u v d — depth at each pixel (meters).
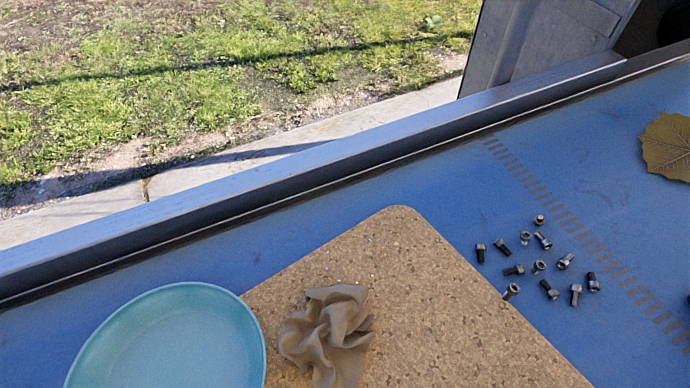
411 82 2.000
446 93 1.950
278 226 0.386
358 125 1.815
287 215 0.395
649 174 0.419
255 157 1.699
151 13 2.515
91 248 0.344
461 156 0.441
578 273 0.349
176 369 0.297
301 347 0.300
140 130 1.813
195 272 0.357
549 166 0.429
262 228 0.385
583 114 0.481
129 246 0.363
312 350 0.298
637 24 0.799
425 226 0.379
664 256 0.358
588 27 0.536
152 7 2.569
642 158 0.434
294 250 0.369
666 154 0.433
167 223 0.361
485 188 0.412
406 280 0.344
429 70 2.061
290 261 0.362
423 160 0.438
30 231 1.478
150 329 0.316
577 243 0.368
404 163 0.456
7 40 2.341
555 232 0.376
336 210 0.397
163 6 2.578
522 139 0.456
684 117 0.454
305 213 0.396
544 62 0.625
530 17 0.411
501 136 0.460
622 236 0.372
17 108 1.926
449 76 2.012
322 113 1.883
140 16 2.494
